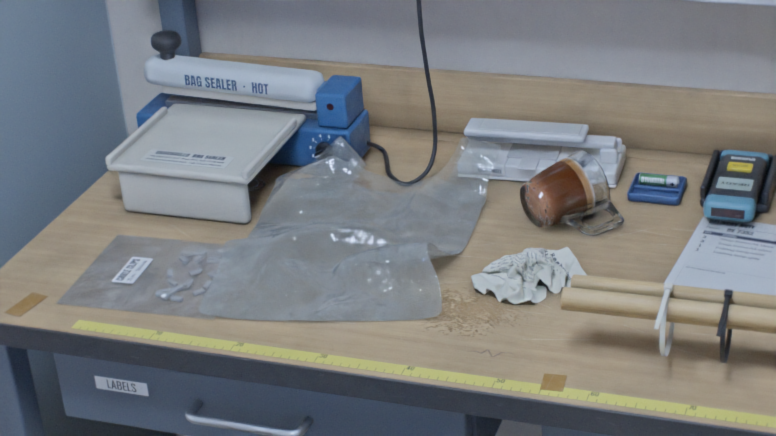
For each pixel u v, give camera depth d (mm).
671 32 2004
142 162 1955
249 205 1934
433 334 1685
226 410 1775
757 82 1997
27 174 2103
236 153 1960
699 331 1656
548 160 1994
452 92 2114
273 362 1658
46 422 2217
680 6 1984
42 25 2101
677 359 1611
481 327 1692
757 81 1997
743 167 1904
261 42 2221
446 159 2071
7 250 2076
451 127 2141
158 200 1965
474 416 1688
